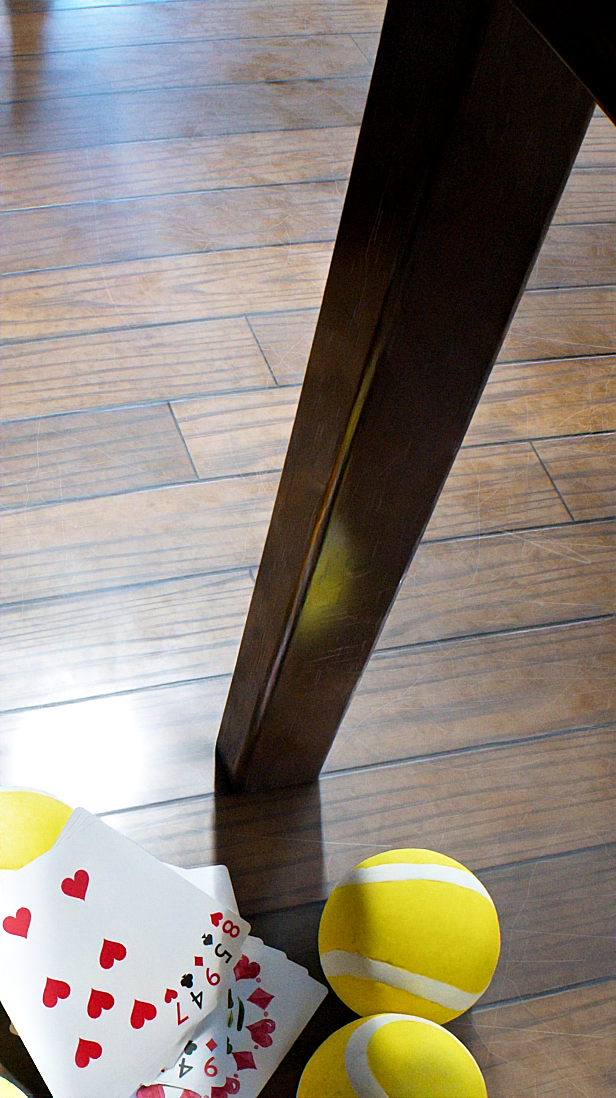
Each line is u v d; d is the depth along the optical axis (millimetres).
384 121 299
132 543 617
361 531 404
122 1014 482
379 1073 428
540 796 553
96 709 573
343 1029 455
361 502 391
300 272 714
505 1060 497
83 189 749
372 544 411
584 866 537
